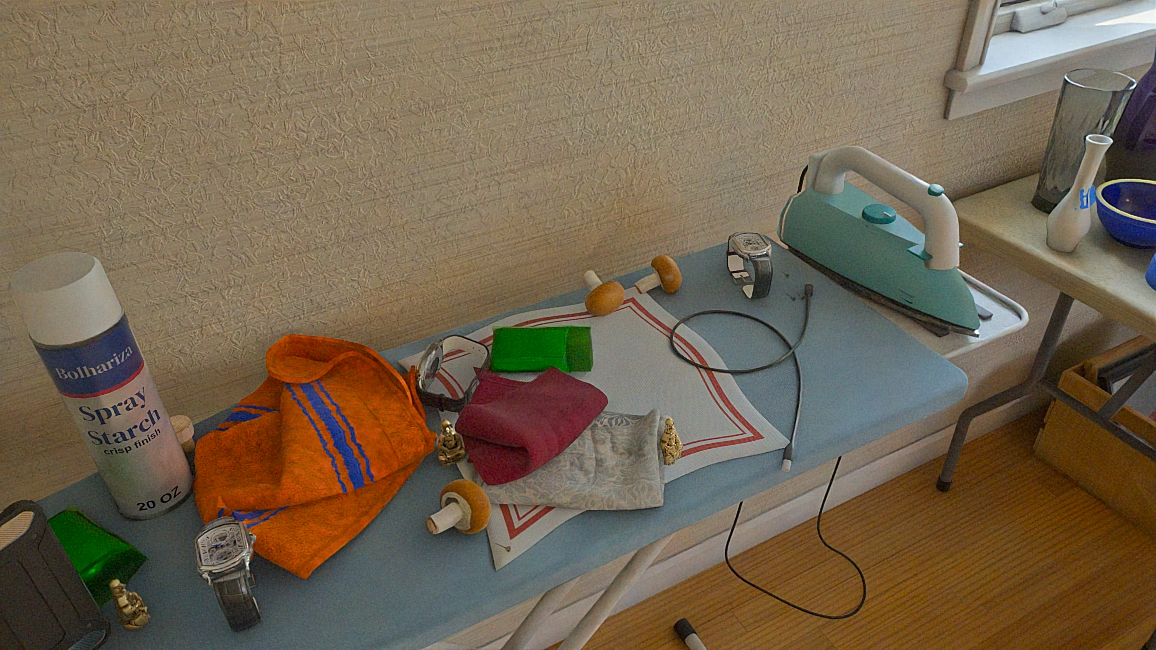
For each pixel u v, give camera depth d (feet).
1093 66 4.866
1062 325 4.974
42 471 3.119
